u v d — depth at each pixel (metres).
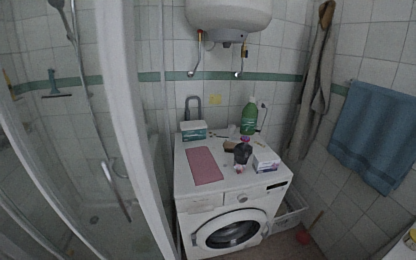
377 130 0.578
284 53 1.055
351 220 0.729
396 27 0.481
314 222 0.927
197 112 1.085
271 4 0.536
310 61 0.898
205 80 1.005
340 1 0.739
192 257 0.860
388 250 0.326
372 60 0.626
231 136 1.007
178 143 0.904
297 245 0.986
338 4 0.758
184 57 0.915
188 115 1.025
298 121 1.048
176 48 0.882
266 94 1.159
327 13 0.759
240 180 0.652
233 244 0.822
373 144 0.599
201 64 0.957
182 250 0.967
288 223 1.072
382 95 0.544
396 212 0.492
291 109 1.282
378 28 0.565
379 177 0.551
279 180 0.679
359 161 0.673
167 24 0.814
